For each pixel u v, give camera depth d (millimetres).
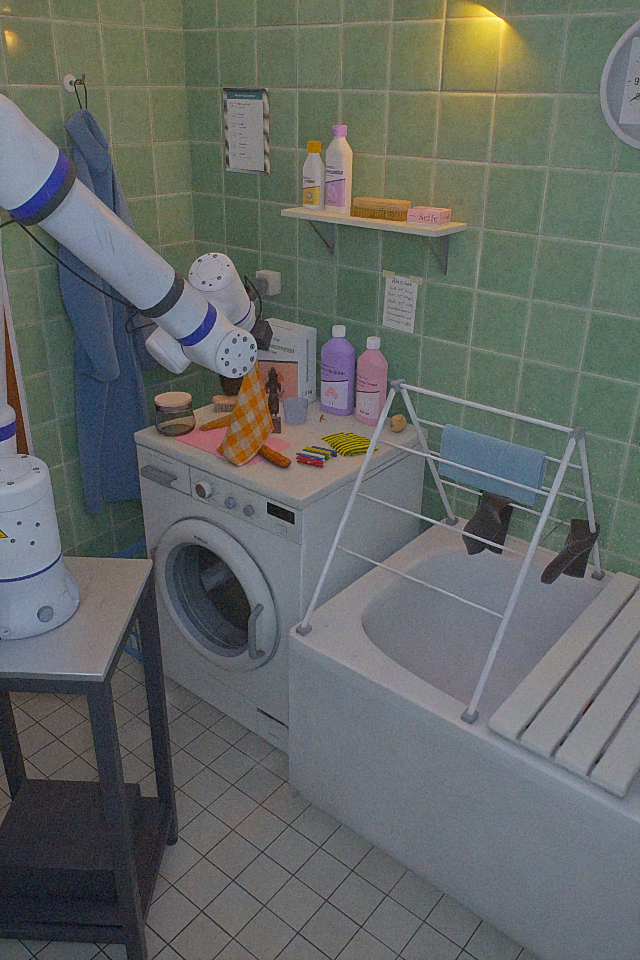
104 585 1539
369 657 1764
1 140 1133
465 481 1896
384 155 2083
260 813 2059
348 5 1999
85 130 2124
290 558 1916
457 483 2296
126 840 1491
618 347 1862
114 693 2457
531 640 2199
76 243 1294
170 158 2467
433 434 2290
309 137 2210
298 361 2271
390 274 2194
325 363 2236
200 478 2029
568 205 1822
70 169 1228
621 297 1818
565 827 1506
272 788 2133
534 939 1671
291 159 2275
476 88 1864
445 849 1756
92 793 1800
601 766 1444
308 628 1833
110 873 1630
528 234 1908
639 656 1726
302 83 2164
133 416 2478
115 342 2377
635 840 1411
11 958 1710
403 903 1838
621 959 1532
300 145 2239
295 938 1759
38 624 1389
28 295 2228
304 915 1808
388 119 2038
